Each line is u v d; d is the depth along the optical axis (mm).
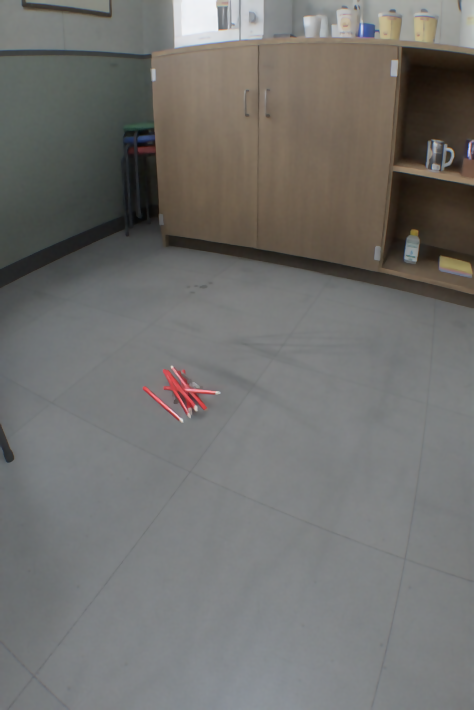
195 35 1531
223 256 1871
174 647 520
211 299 1479
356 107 1303
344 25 1253
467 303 1432
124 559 639
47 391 1027
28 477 779
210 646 522
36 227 1765
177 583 606
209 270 1723
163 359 1151
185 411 951
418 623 529
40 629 524
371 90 1251
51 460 823
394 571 607
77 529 683
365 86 1255
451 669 462
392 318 1351
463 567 596
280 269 1727
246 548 661
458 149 1561
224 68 1462
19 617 535
